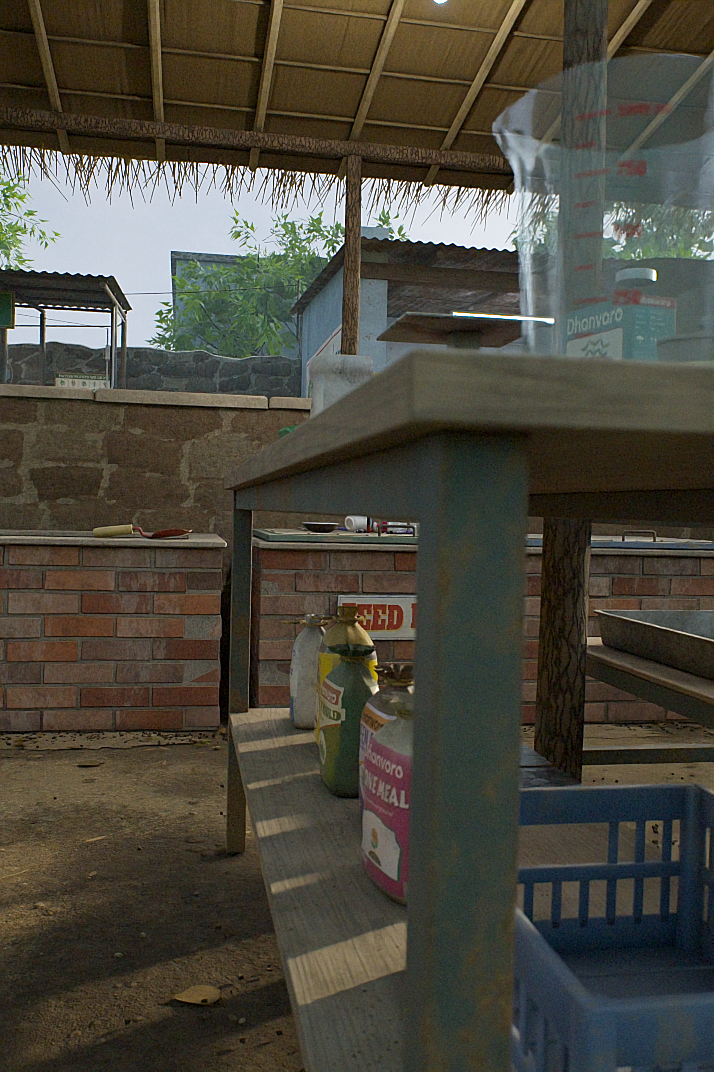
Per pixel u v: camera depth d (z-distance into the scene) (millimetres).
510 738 412
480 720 409
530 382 386
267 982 1482
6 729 2999
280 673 3160
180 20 3428
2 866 1928
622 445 472
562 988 541
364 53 3611
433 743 407
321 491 780
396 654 3225
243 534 2000
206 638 3111
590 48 1715
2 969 1497
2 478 3826
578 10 1718
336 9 3359
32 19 3355
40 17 3347
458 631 406
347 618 1682
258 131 4058
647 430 398
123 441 3905
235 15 3397
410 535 3281
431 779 408
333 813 1360
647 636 1777
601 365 392
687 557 3407
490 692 409
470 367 382
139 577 3058
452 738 407
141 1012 1382
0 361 7117
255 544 3208
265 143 4030
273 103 3927
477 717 409
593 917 937
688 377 399
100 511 3904
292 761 1634
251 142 4020
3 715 2995
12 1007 1391
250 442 4011
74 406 3872
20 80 3774
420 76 3727
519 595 410
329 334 7819
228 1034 1335
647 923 947
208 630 3111
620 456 558
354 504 630
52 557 3007
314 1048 767
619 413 394
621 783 2644
